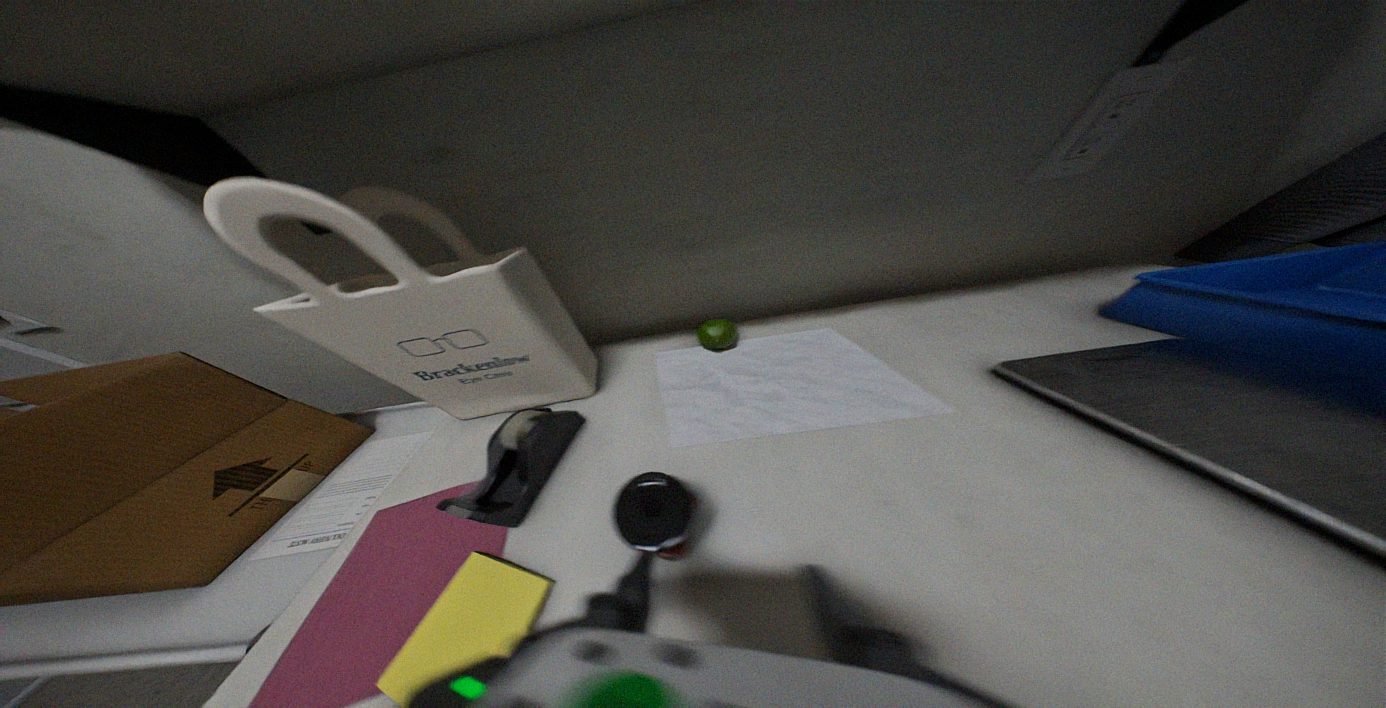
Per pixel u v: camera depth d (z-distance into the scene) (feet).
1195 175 1.159
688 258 1.292
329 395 1.947
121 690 2.396
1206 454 0.560
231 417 1.179
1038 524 0.551
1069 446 0.671
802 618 0.490
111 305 1.261
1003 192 1.155
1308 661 0.376
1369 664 0.367
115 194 0.932
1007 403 0.803
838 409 0.884
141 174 0.895
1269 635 0.399
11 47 0.480
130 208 0.968
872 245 1.311
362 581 0.664
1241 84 0.924
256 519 1.180
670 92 0.835
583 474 0.828
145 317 1.325
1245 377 0.692
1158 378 0.730
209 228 1.037
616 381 1.223
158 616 0.967
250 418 1.233
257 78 0.677
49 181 0.892
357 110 0.815
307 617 0.616
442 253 1.183
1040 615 0.449
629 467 0.823
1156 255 1.493
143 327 1.370
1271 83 0.928
